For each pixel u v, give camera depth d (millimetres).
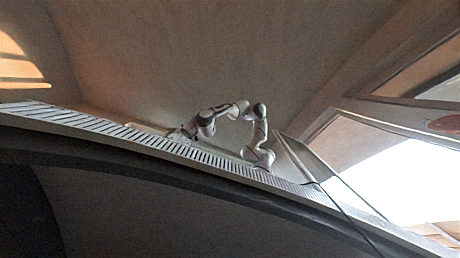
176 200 390
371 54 1878
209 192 288
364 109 1628
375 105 1559
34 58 2070
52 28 2112
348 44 2044
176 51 2130
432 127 1144
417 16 1701
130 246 566
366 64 1864
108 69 2347
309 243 502
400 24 1791
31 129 239
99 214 425
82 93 2614
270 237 506
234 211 416
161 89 2487
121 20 1986
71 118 249
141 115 2825
